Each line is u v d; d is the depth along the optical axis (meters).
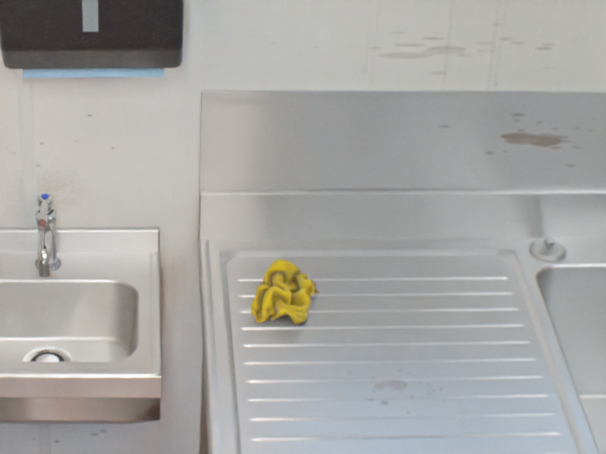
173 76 2.399
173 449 2.864
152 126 2.454
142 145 2.475
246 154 2.474
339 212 2.520
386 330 2.339
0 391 2.318
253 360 2.285
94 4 2.187
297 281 2.432
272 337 2.333
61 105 2.437
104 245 2.576
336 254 2.521
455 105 2.407
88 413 2.341
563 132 2.429
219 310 2.388
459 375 2.235
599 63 2.357
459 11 2.314
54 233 2.511
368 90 2.400
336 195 2.500
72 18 2.202
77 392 2.314
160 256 2.603
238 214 2.528
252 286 2.452
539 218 2.514
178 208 2.544
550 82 2.380
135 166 2.499
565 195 2.486
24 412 2.345
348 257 2.516
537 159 2.461
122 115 2.444
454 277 2.452
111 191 2.529
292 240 2.553
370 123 2.432
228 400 2.195
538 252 2.488
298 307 2.361
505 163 2.467
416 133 2.440
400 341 2.313
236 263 2.510
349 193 2.498
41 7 2.193
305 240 2.552
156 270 2.531
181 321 2.684
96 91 2.420
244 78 2.397
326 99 2.409
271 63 2.380
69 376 2.297
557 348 2.272
